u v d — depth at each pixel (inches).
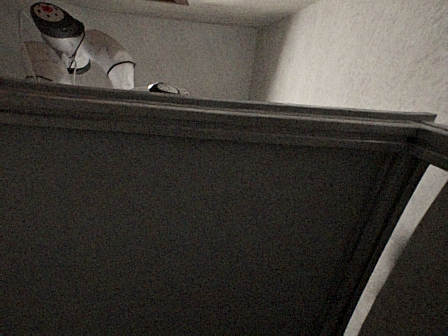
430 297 18.11
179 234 20.33
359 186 18.53
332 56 33.98
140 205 18.95
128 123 14.35
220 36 97.74
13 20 95.89
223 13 63.92
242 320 25.59
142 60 101.12
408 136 15.07
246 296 23.93
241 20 75.05
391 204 17.25
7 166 17.28
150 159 17.22
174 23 95.51
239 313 25.07
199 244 20.86
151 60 101.17
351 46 29.49
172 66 102.29
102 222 19.60
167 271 22.21
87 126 14.37
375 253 19.32
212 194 18.63
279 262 21.96
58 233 20.01
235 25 92.43
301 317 25.52
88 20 94.86
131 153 16.99
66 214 19.19
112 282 22.69
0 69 102.77
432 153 13.96
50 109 13.95
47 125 14.30
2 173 17.51
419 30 20.77
